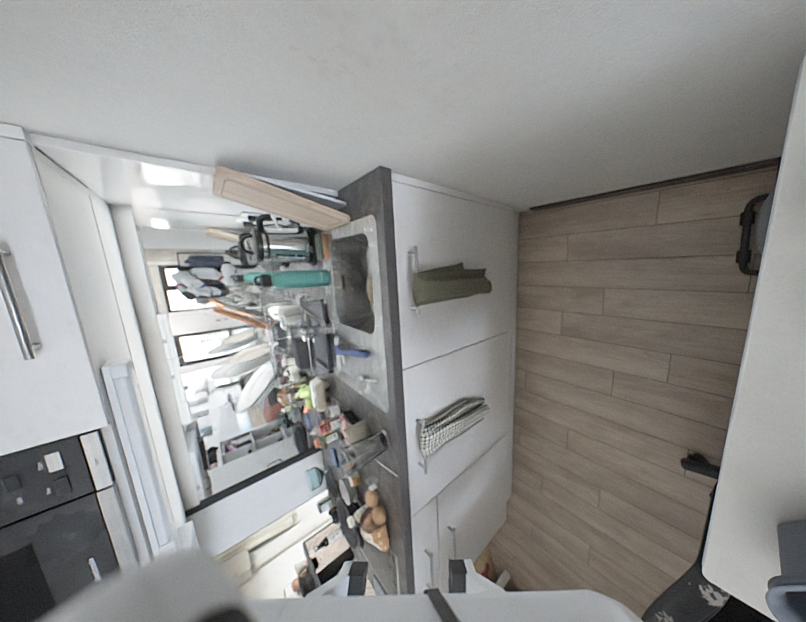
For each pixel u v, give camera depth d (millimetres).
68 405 532
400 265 789
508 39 315
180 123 470
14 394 487
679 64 363
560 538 1443
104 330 654
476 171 750
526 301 1387
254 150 582
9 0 255
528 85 397
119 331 760
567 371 1278
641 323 1032
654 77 388
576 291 1194
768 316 345
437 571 1097
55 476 530
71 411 535
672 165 748
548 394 1371
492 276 1142
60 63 331
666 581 1097
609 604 113
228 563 2269
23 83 363
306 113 451
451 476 1092
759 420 364
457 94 413
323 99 416
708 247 868
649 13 287
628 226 1018
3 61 326
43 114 433
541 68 363
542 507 1501
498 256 1157
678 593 487
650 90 417
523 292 1392
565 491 1379
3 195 458
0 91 377
